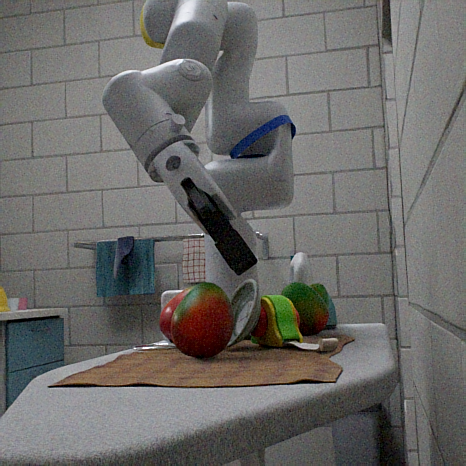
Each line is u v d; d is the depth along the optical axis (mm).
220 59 1254
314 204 3678
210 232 808
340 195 3650
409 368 2995
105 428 398
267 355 786
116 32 4022
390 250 3567
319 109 3714
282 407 469
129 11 4014
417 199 1336
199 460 388
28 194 4067
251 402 470
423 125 1063
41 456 342
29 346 3270
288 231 3697
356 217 3623
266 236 3714
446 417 971
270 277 3700
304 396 500
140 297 3856
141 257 3643
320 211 3668
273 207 1199
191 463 382
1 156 4127
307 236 3672
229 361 740
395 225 3058
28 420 434
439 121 830
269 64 3797
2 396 3056
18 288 4031
